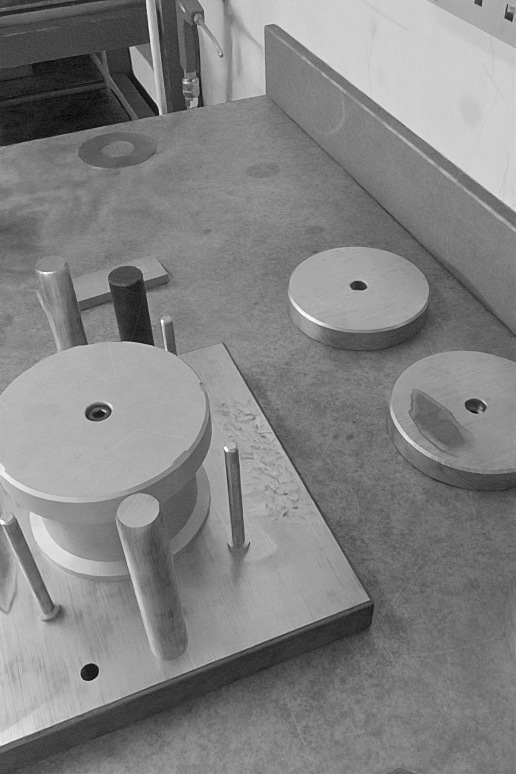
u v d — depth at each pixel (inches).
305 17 34.95
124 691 15.82
